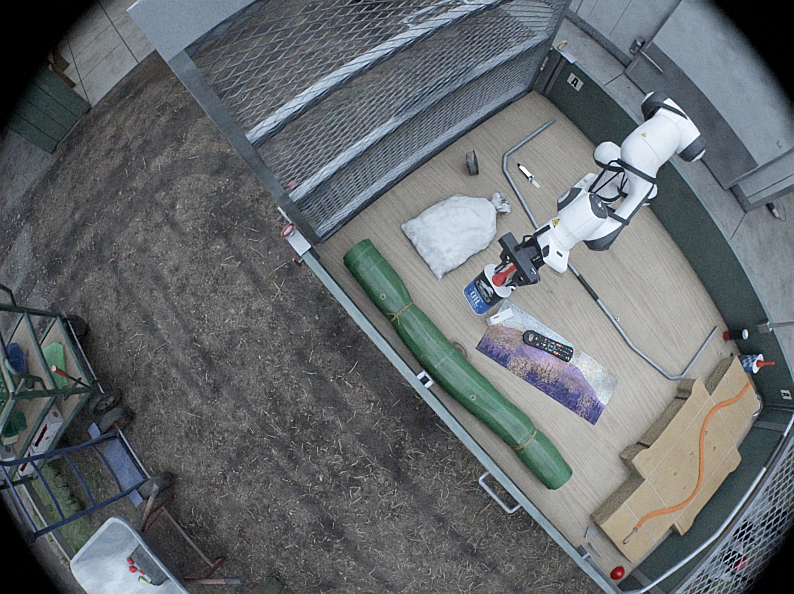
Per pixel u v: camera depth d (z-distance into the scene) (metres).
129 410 1.846
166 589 1.472
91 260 1.990
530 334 1.387
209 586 1.814
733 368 1.285
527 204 1.450
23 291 1.975
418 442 1.906
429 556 1.849
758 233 2.004
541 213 1.447
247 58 2.104
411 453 1.901
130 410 1.910
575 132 1.481
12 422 1.278
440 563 1.844
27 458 1.055
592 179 1.373
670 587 1.038
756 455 1.196
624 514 1.239
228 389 1.925
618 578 1.274
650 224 1.447
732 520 1.047
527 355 1.400
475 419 1.383
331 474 1.891
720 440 1.258
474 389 1.278
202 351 1.942
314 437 1.907
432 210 1.378
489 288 1.114
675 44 1.507
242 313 1.957
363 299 1.419
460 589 1.828
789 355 1.925
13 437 1.231
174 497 1.867
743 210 2.017
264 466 1.892
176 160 2.040
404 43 0.723
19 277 1.983
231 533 1.854
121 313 1.958
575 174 1.463
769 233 2.006
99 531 1.281
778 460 1.029
